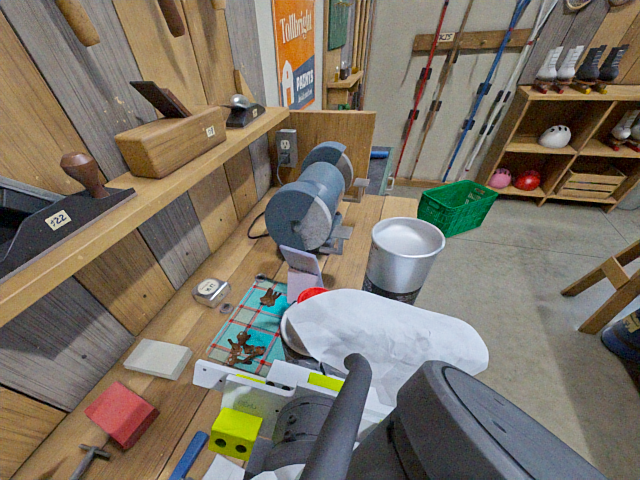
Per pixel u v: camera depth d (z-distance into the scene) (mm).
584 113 2133
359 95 2182
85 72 364
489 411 55
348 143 832
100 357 480
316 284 533
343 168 727
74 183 380
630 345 1345
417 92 2465
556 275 1857
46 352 393
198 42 536
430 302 1745
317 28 1166
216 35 578
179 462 383
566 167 2209
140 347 512
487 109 2394
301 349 297
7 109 300
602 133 2257
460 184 2311
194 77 547
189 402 457
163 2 399
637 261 1912
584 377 1344
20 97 308
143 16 422
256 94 780
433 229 366
